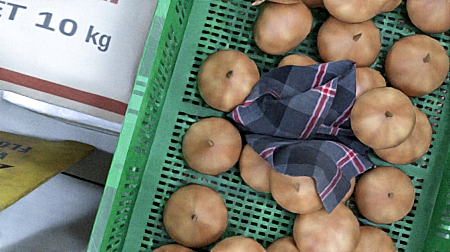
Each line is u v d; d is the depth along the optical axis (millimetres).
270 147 802
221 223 856
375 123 792
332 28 864
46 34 968
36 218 1407
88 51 969
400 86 872
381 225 898
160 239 901
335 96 839
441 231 845
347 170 842
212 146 846
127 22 978
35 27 969
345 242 808
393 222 868
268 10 853
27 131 1419
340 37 855
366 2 819
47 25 968
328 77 840
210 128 859
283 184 800
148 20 990
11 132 1419
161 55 770
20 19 971
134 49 984
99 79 976
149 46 729
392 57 871
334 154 829
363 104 804
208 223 844
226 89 854
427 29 883
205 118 877
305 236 817
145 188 905
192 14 920
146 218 903
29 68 985
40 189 1411
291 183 791
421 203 900
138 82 727
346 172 842
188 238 850
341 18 837
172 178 1155
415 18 881
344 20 840
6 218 1408
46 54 969
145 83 727
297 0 835
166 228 866
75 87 991
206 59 879
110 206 719
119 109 1014
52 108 1090
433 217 892
